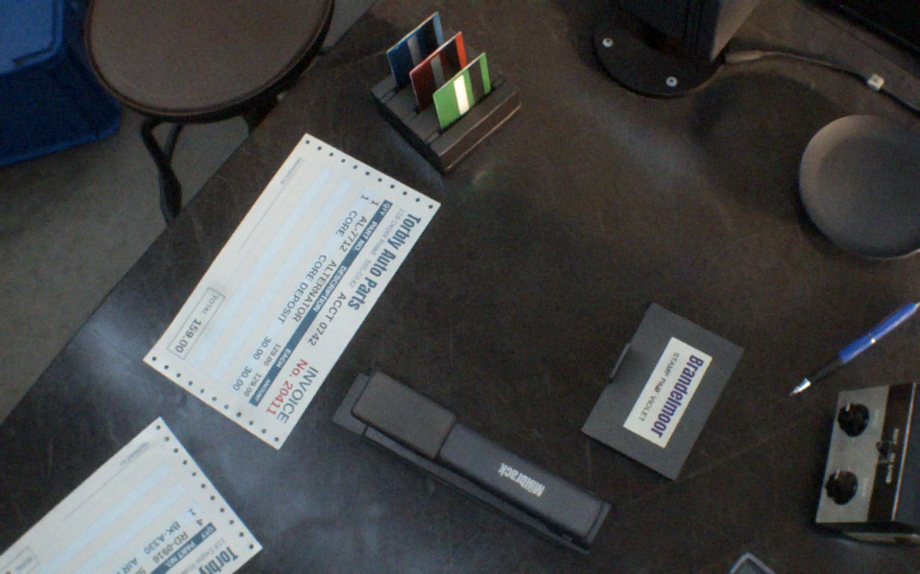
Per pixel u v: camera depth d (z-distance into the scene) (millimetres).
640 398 835
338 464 854
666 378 839
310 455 859
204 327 904
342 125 963
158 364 893
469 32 986
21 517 858
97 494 859
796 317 865
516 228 913
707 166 919
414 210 926
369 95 971
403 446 844
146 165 2121
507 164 935
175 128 1870
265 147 962
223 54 1357
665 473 813
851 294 867
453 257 909
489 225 916
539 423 853
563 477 836
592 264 896
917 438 737
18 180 2139
